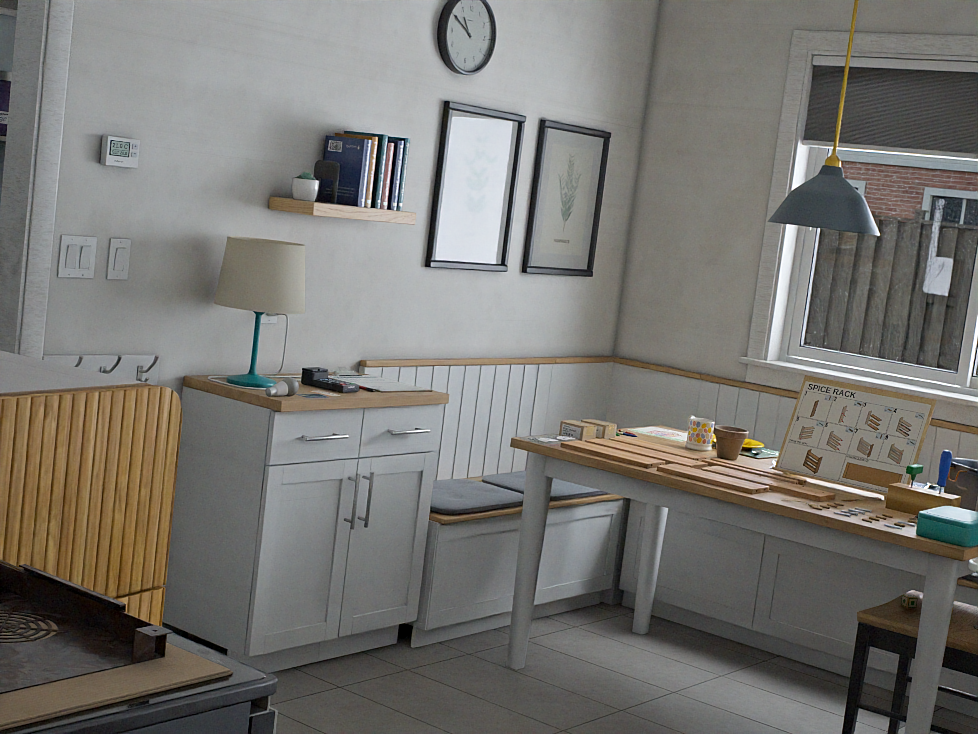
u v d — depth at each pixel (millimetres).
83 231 4166
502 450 5787
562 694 4694
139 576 2679
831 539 4188
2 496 2367
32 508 2427
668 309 6149
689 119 6077
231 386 4427
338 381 4617
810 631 5296
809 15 5744
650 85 6191
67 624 1845
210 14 4384
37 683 1633
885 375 5675
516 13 5462
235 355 4678
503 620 5349
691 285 6080
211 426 4453
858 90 5646
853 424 4670
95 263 4215
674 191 6125
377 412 4622
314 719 4218
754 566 5429
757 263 5893
